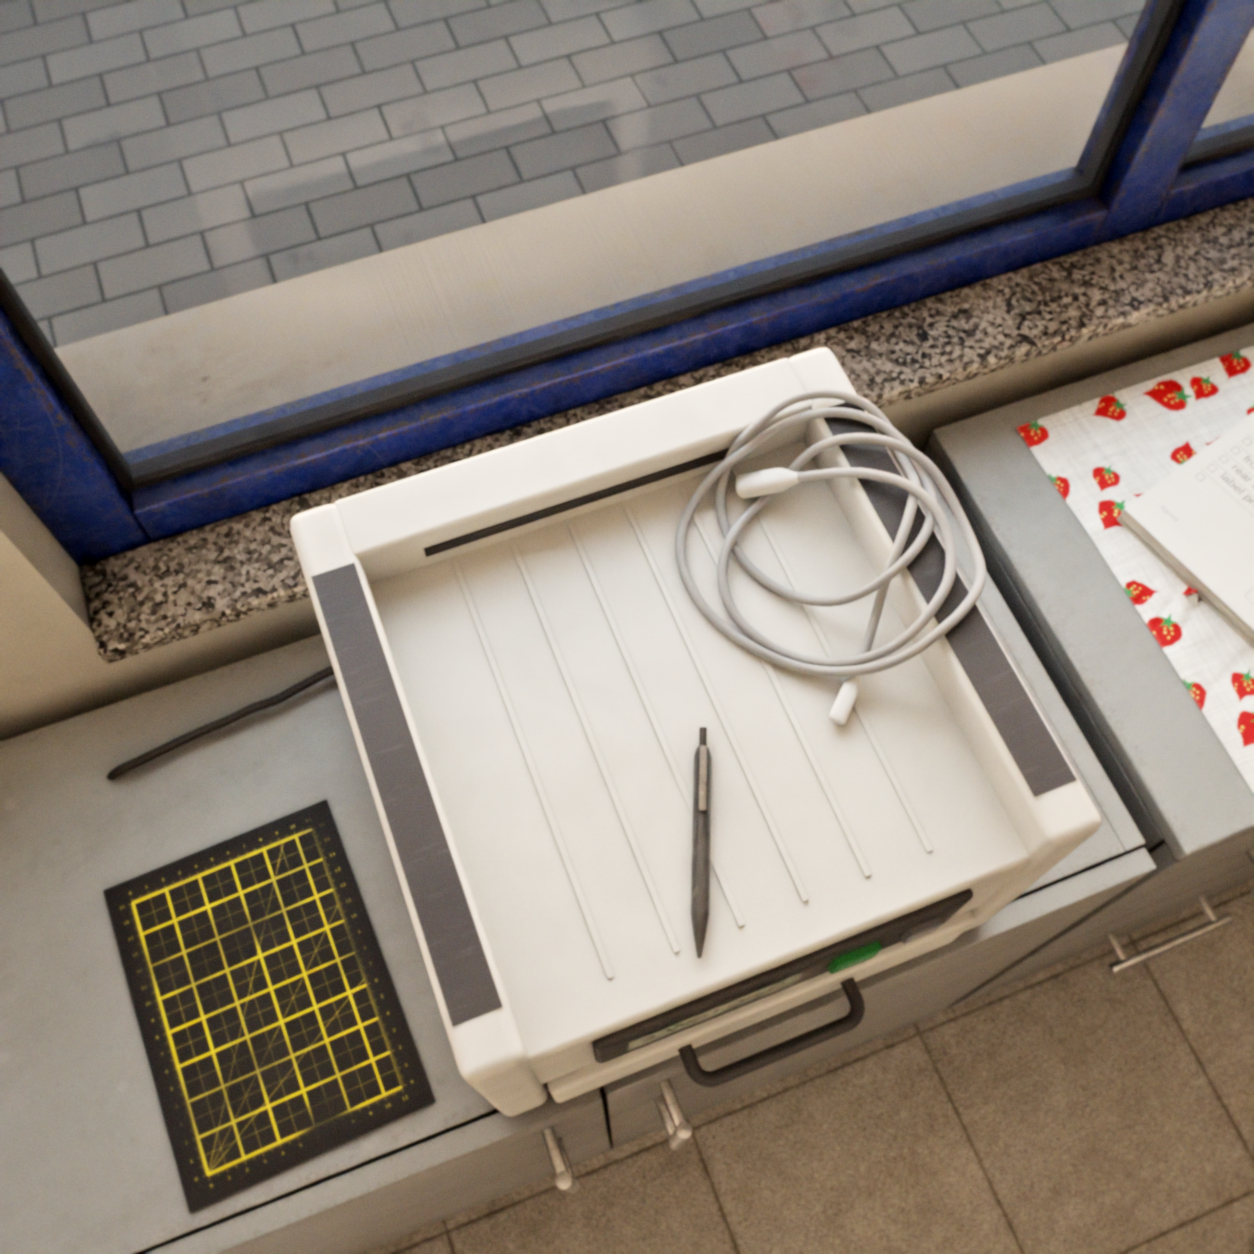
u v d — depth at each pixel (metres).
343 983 0.875
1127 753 0.956
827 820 0.719
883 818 0.719
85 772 0.948
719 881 0.702
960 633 0.727
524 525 0.797
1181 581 1.019
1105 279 1.075
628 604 0.782
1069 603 1.012
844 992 0.876
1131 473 1.067
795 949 0.686
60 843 0.923
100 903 0.903
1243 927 1.689
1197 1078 1.602
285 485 0.962
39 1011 0.868
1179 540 1.018
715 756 0.736
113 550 0.952
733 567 0.793
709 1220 1.529
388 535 0.760
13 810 0.934
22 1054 0.855
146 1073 0.850
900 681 0.758
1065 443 1.081
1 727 0.999
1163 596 1.013
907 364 1.034
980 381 1.110
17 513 0.842
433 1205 1.167
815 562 0.795
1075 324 1.053
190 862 0.914
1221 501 1.035
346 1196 0.817
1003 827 0.717
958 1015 1.638
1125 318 1.058
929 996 1.211
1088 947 1.563
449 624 0.775
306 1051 0.854
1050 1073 1.605
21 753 0.954
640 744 0.740
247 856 0.916
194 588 0.940
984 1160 1.559
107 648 0.917
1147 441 1.082
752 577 0.790
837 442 0.782
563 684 0.757
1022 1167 1.555
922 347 1.042
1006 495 1.059
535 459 0.785
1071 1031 1.629
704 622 0.776
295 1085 0.845
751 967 0.682
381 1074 0.848
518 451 0.788
